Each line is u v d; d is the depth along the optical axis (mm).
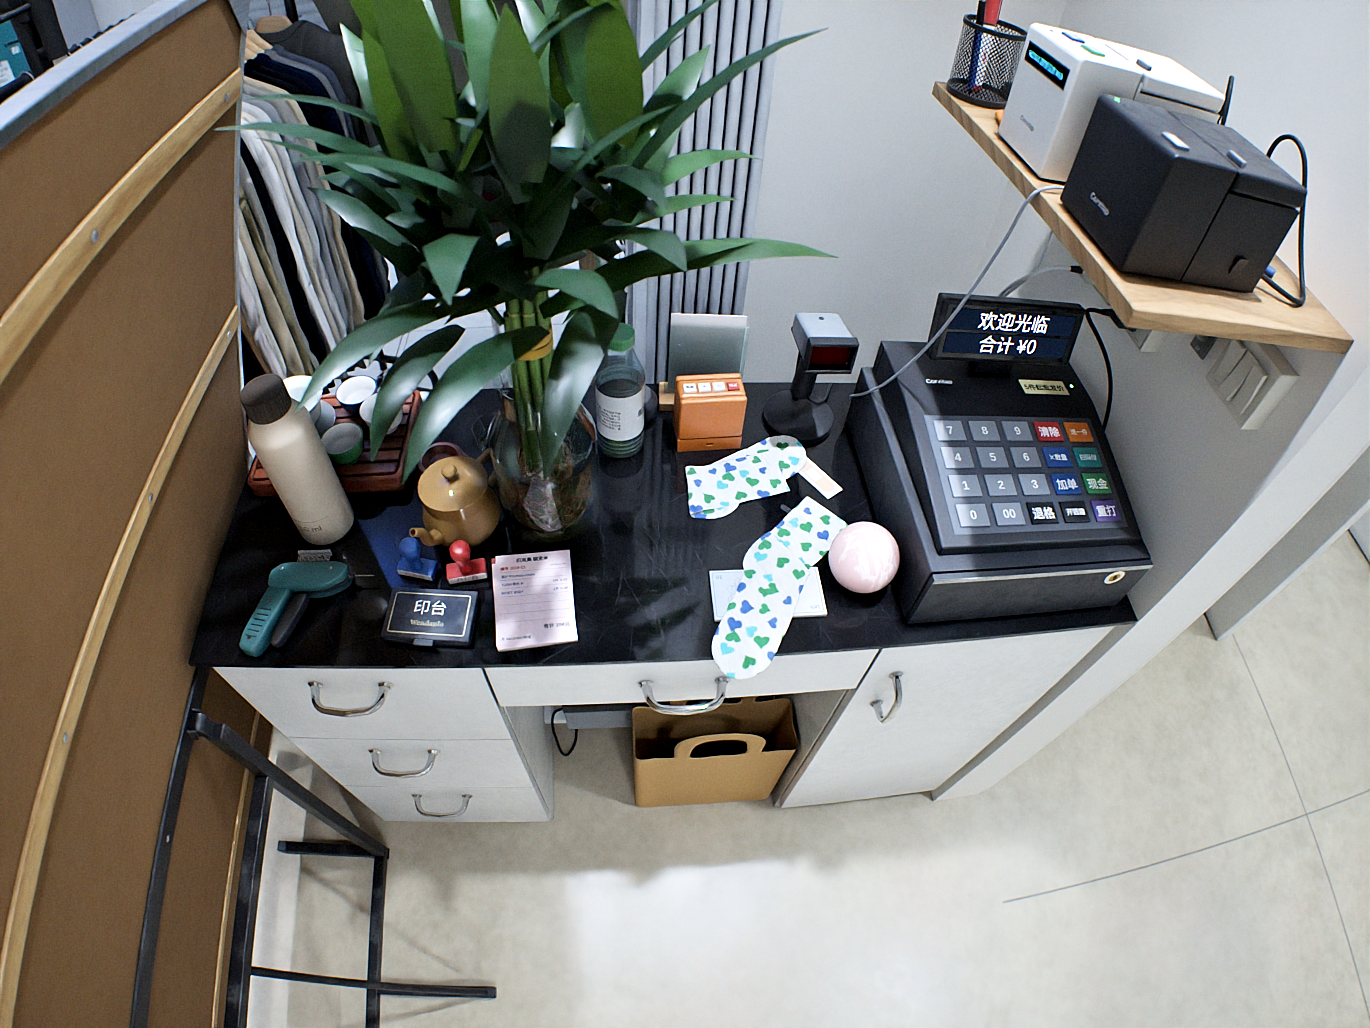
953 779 1507
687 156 654
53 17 604
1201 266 524
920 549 831
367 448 975
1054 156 611
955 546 807
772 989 1341
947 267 1335
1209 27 639
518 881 1456
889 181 1180
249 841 897
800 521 970
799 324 939
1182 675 1832
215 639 811
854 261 1317
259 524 923
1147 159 472
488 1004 1287
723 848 1530
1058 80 567
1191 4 656
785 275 1336
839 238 1274
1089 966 1353
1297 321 534
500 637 837
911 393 904
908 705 1077
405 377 624
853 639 869
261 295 1175
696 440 1027
